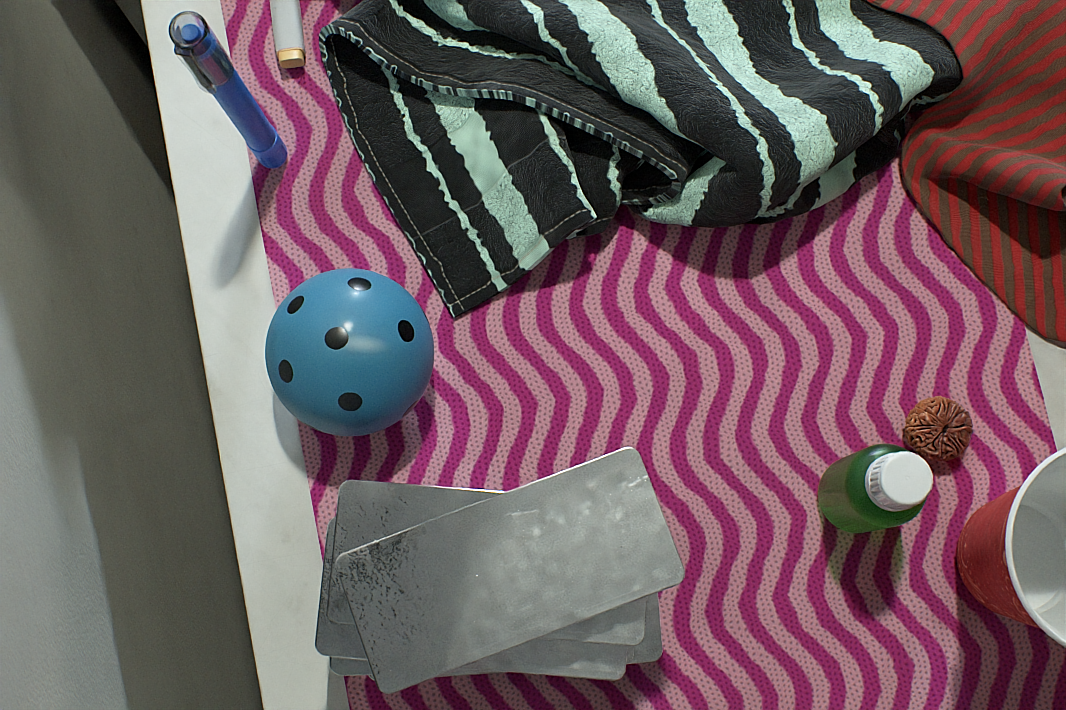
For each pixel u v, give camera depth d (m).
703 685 0.599
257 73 0.641
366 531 0.535
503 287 0.618
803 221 0.631
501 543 0.520
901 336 0.623
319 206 0.632
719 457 0.614
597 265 0.628
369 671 0.555
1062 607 0.587
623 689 0.599
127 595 0.690
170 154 0.637
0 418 0.571
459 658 0.513
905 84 0.593
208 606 0.856
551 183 0.597
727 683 0.599
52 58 0.796
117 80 0.960
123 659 0.659
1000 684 0.599
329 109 0.639
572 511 0.522
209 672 0.819
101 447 0.707
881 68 0.595
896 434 0.616
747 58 0.618
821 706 0.598
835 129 0.580
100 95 0.896
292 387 0.561
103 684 0.621
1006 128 0.629
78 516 0.642
